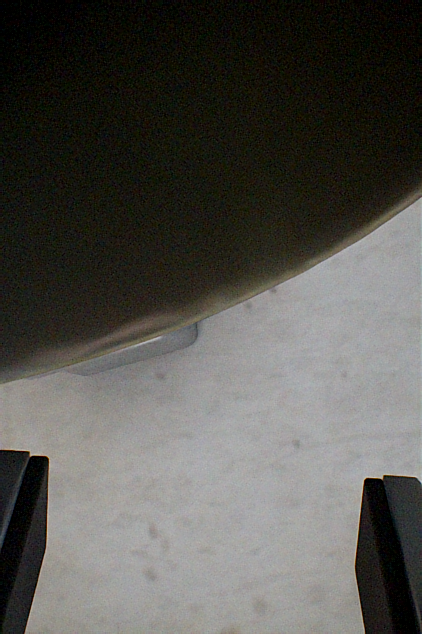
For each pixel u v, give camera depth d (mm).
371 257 592
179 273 342
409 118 272
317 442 591
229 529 602
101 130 357
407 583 129
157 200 347
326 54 299
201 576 605
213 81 333
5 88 370
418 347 578
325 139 301
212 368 616
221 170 332
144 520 620
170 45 343
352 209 296
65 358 362
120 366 633
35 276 365
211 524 606
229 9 327
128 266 352
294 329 602
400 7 269
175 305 344
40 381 653
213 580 602
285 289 606
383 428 579
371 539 140
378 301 588
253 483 601
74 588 630
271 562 592
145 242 349
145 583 616
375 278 590
